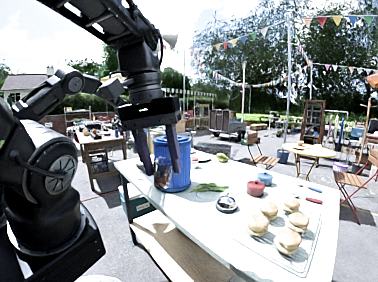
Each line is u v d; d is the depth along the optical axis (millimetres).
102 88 192
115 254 1047
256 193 611
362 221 1196
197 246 932
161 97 267
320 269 265
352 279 665
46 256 182
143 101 251
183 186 675
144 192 660
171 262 804
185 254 867
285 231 340
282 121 8091
